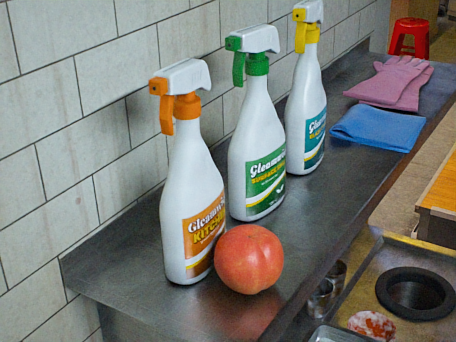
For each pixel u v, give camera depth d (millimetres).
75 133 705
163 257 745
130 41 749
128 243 823
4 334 684
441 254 1640
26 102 632
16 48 605
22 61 615
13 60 605
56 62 654
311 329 1286
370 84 1266
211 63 919
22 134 638
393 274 1578
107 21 706
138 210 840
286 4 1084
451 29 6576
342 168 991
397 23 5184
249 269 680
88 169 739
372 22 1505
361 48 1467
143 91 795
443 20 6900
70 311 774
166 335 778
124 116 774
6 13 585
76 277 761
